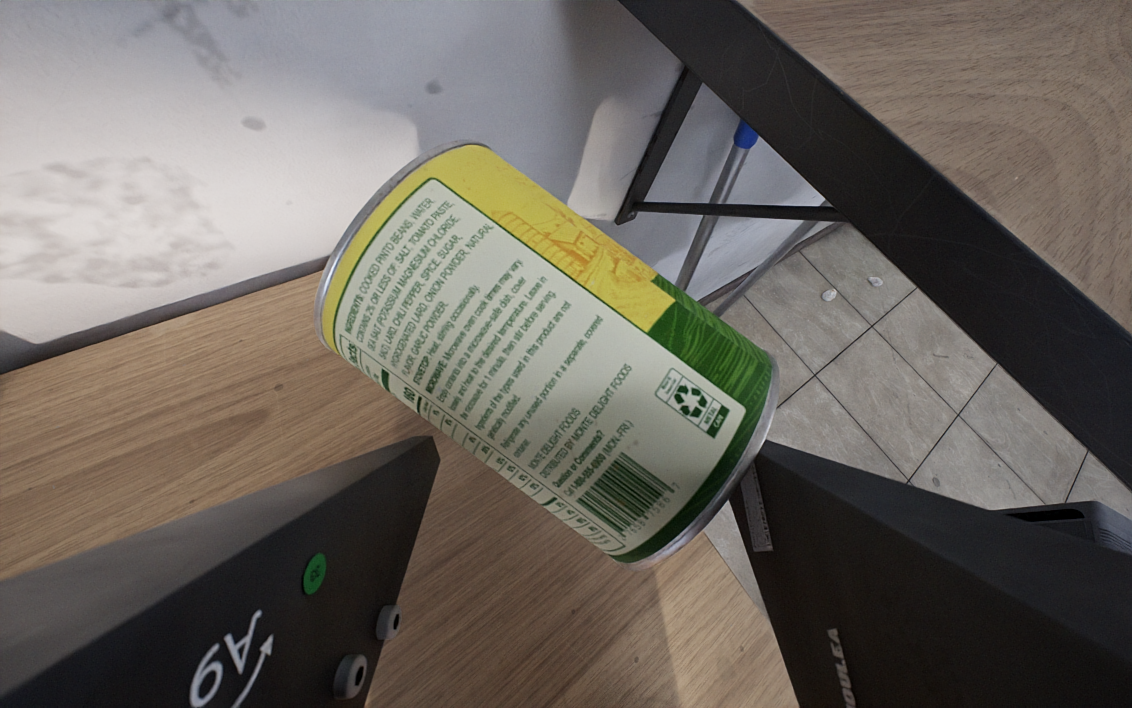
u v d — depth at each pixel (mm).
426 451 110
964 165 145
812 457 87
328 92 211
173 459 215
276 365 248
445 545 226
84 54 153
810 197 1050
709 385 94
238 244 249
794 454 90
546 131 323
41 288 207
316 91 208
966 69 193
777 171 731
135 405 222
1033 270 128
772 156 656
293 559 58
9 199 173
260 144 212
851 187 158
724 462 90
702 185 587
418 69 228
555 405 90
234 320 255
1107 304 124
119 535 196
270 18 175
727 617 243
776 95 165
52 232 191
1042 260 126
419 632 206
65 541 191
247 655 50
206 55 173
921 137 147
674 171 502
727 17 168
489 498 242
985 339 145
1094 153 181
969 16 237
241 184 223
